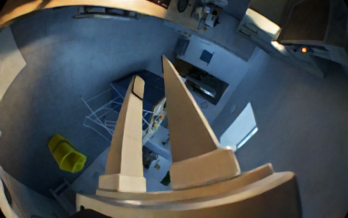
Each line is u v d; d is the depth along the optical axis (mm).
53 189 1113
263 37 901
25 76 461
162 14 651
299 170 471
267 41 936
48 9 344
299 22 228
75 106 1312
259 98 1748
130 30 1520
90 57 1181
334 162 191
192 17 1067
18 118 470
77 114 1406
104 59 1422
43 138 883
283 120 939
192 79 6615
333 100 327
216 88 6827
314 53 189
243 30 1127
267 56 2002
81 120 1535
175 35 2951
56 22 517
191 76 6720
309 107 606
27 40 323
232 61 3295
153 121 1993
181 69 5483
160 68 3360
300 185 387
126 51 1745
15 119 428
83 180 1874
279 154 782
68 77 1014
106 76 1647
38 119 763
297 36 253
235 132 2513
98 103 1771
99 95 1707
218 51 3323
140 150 92
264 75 1876
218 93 6347
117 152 78
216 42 1900
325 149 311
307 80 695
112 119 2420
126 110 99
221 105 4143
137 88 123
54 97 922
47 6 107
